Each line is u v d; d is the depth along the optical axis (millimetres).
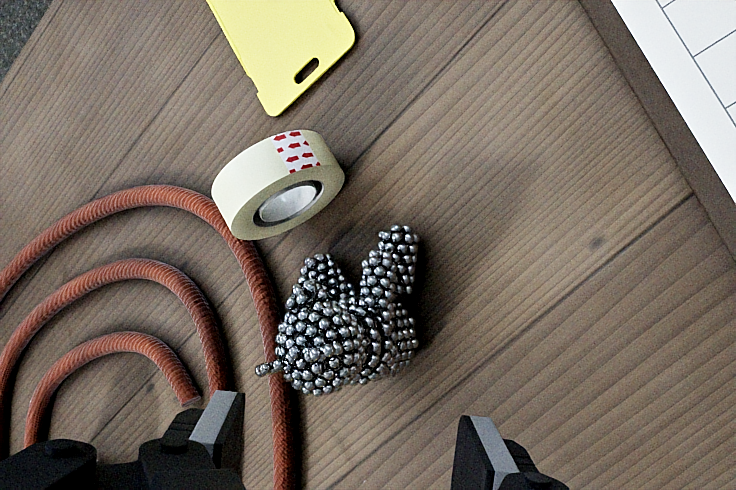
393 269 330
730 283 285
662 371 298
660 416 298
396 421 359
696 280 291
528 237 326
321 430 382
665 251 297
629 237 304
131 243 452
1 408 508
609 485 308
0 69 1994
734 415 285
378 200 364
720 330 287
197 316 410
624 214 305
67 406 483
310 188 362
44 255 494
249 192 331
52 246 482
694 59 280
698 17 279
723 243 286
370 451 367
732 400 285
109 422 463
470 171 339
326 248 380
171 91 434
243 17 402
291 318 310
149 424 445
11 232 512
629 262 304
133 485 143
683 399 294
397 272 339
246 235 361
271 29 392
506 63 330
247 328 406
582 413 314
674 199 295
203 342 408
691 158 281
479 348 337
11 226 512
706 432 290
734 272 284
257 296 388
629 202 304
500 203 332
